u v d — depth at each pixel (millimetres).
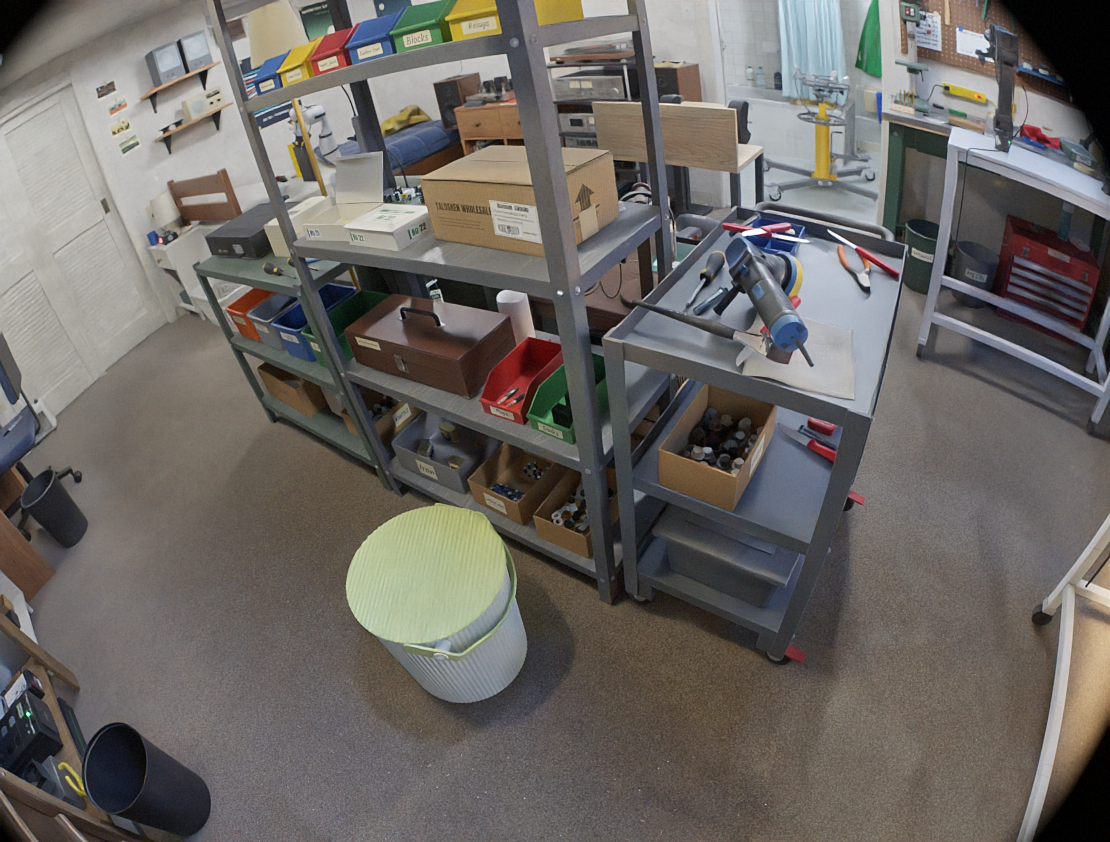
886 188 1911
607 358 877
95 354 3065
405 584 1125
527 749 1170
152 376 2896
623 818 1010
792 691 1136
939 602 1177
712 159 1399
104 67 2277
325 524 1792
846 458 702
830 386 734
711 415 1120
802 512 936
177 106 2837
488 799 1091
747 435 1087
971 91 1670
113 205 2816
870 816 860
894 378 1810
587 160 877
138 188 2871
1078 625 954
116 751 1026
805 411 708
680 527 1147
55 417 2894
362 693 1333
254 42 1469
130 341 3265
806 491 966
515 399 1250
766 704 1131
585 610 1417
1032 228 1713
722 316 902
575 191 874
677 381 1628
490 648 1150
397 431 1873
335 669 1395
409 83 3790
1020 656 980
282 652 1452
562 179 731
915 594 1217
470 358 1255
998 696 936
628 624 1364
